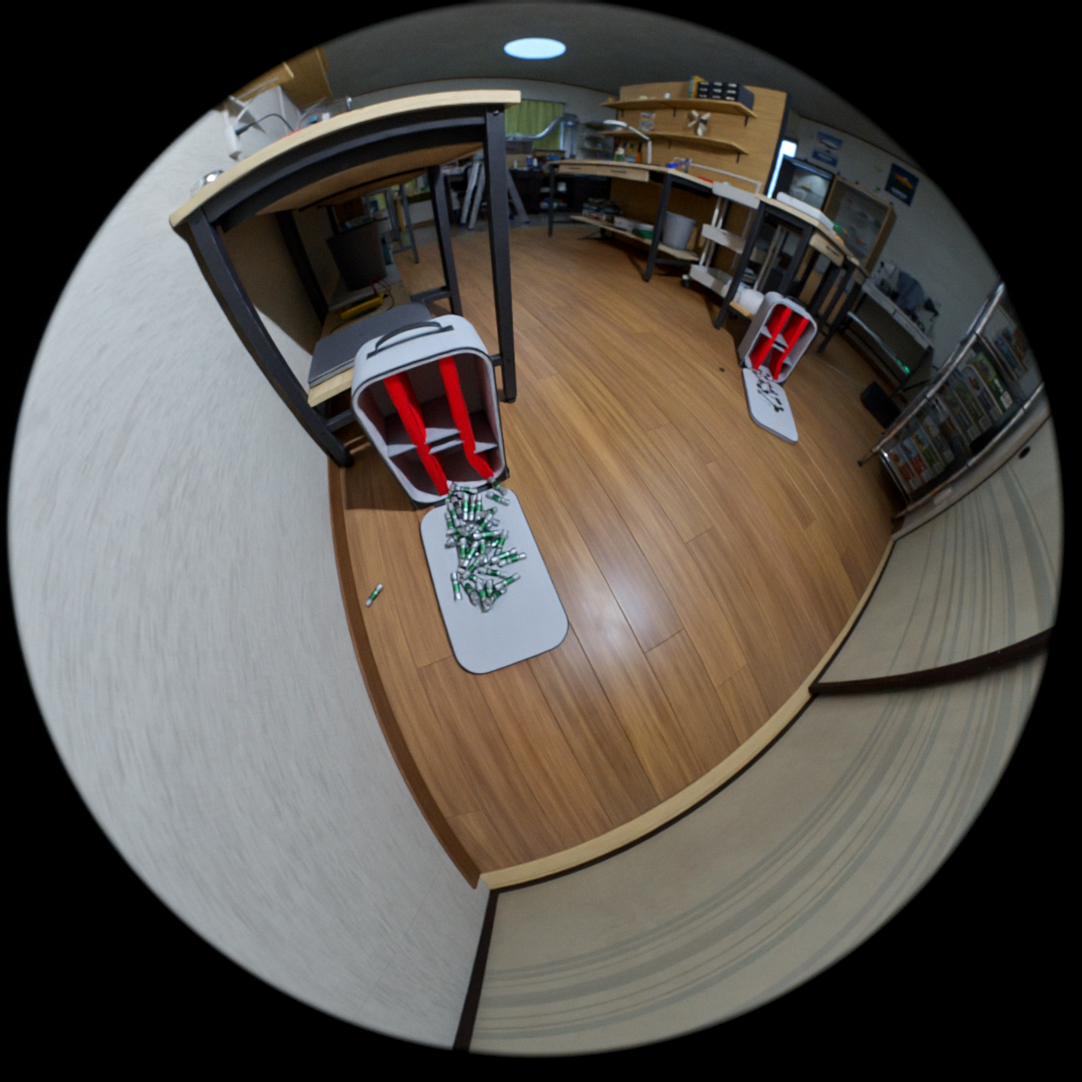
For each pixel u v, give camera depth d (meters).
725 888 0.131
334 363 0.487
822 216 0.275
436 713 0.460
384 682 0.479
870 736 0.188
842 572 0.560
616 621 0.536
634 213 1.395
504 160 0.225
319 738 0.249
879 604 0.436
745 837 0.206
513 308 1.027
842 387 0.999
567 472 0.672
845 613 0.510
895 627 0.311
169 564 0.133
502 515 0.602
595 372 0.832
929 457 0.397
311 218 0.606
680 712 0.457
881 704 0.219
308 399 0.472
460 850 0.322
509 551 0.556
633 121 0.644
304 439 0.522
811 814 0.158
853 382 1.064
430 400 0.514
